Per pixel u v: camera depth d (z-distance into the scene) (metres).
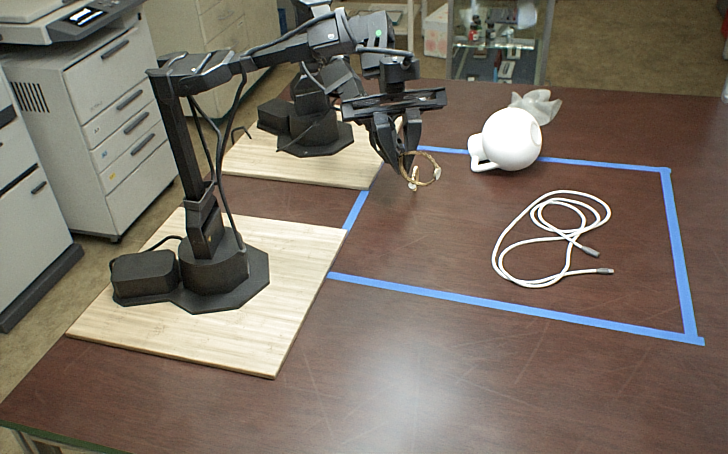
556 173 1.499
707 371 1.001
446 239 1.316
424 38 4.376
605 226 1.321
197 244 1.133
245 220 1.392
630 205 1.377
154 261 1.204
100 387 1.043
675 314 1.105
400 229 1.353
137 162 2.744
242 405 0.998
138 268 1.189
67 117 2.380
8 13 2.203
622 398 0.968
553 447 0.906
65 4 2.344
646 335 1.069
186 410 0.996
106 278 2.626
